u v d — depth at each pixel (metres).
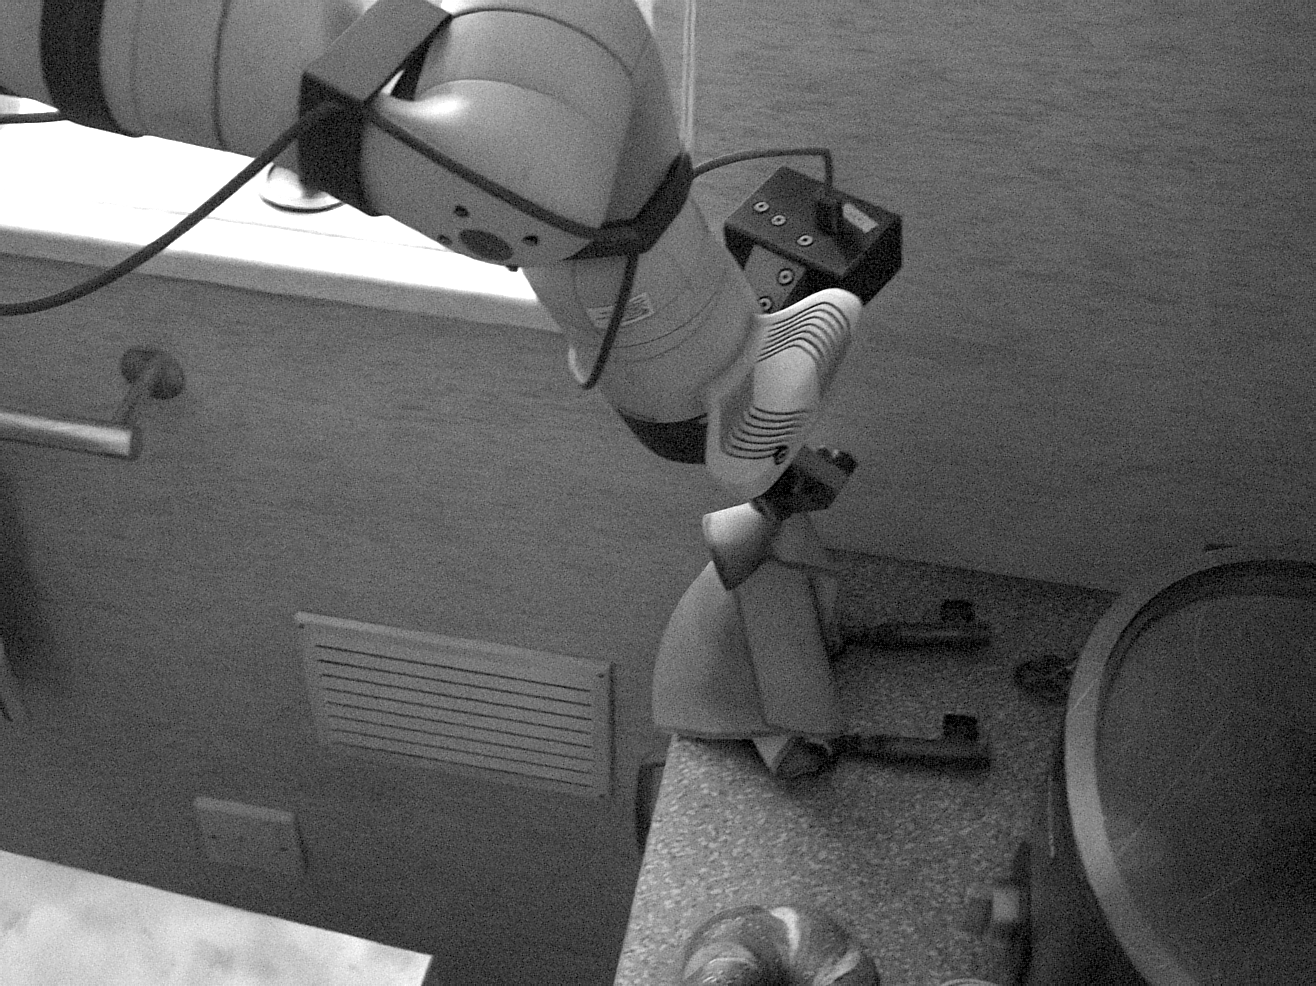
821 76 0.887
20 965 1.067
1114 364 0.979
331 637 1.274
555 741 1.312
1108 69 0.854
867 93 0.888
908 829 0.977
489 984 1.613
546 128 0.553
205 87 0.566
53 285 1.091
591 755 1.313
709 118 0.916
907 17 0.855
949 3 0.846
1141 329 0.959
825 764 0.994
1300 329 0.939
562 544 1.171
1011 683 1.049
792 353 0.697
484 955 1.577
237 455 1.170
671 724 1.021
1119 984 0.737
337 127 0.556
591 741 1.301
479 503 1.158
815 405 0.695
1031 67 0.861
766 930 0.892
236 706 1.376
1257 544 1.053
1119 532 1.068
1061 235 0.926
